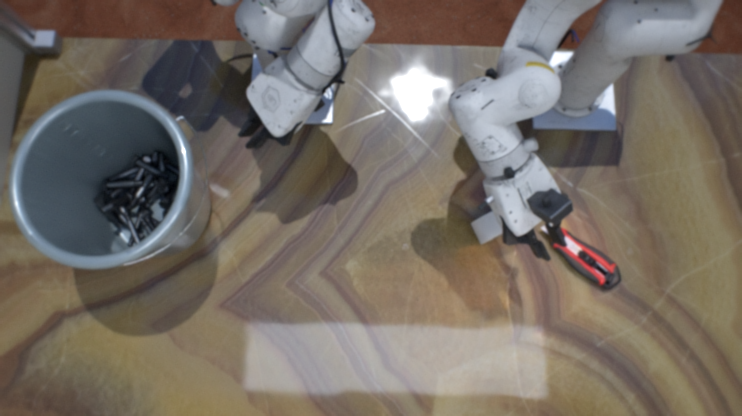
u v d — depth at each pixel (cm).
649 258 112.0
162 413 105.4
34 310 108.9
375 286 110.5
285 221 112.8
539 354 108.2
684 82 119.5
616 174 115.4
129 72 118.8
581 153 116.2
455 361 107.8
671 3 87.4
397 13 223.3
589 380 107.3
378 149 115.9
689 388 107.1
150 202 112.9
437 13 223.4
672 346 108.7
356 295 110.1
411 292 110.3
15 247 111.3
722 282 111.2
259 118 95.5
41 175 91.7
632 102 118.5
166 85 118.3
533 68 72.9
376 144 116.1
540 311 109.8
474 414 105.9
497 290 110.5
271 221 112.8
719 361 108.2
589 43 96.5
